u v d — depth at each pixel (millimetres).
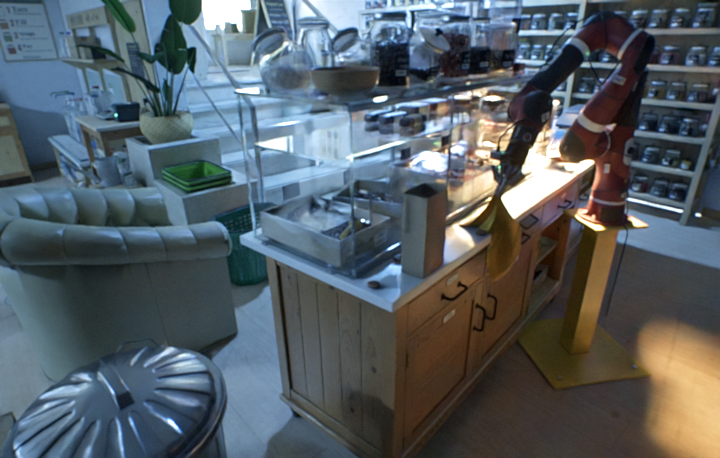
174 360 1176
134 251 1742
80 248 1623
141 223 2473
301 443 1700
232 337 2316
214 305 2175
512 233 1466
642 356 2120
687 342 2209
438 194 1134
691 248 3178
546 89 1482
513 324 2027
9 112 4563
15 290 1754
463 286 1418
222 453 1164
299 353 1607
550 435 1711
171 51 2885
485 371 1881
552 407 1841
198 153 3231
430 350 1421
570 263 3000
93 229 1684
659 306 2507
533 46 4376
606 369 2025
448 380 1613
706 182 3617
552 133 2910
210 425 1046
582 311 2022
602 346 2176
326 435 1734
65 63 5289
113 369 1071
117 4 2724
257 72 5032
